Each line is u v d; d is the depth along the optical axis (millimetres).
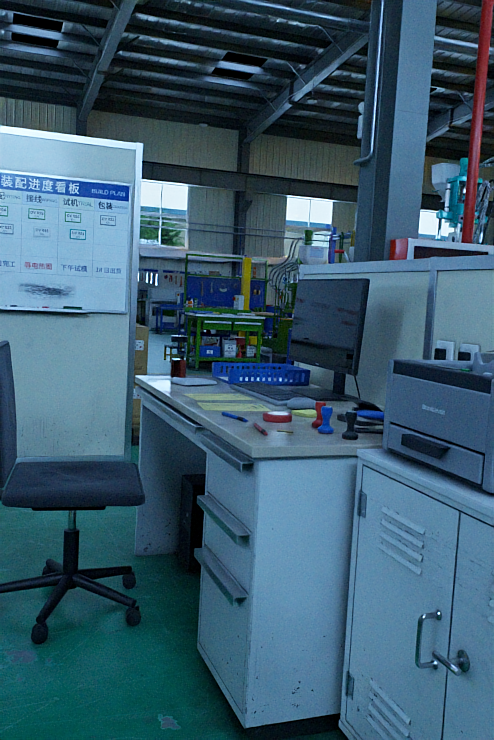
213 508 1982
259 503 1749
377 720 1648
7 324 4417
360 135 5400
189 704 1985
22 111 21471
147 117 22636
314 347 2683
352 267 2851
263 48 18389
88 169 4479
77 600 2602
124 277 4604
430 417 1547
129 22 17144
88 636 2339
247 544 1802
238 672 1847
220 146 23599
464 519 1366
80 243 4490
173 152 23092
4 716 1888
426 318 2373
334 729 1902
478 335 2133
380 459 1646
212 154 23539
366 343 2747
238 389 2697
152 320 20891
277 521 1770
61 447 4607
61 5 16425
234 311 11342
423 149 5078
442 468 1502
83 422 4636
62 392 4572
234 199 23950
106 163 4511
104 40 17600
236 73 19901
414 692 1512
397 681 1573
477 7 15768
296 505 1783
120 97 21865
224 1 5077
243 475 1838
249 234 23580
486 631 1304
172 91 21307
